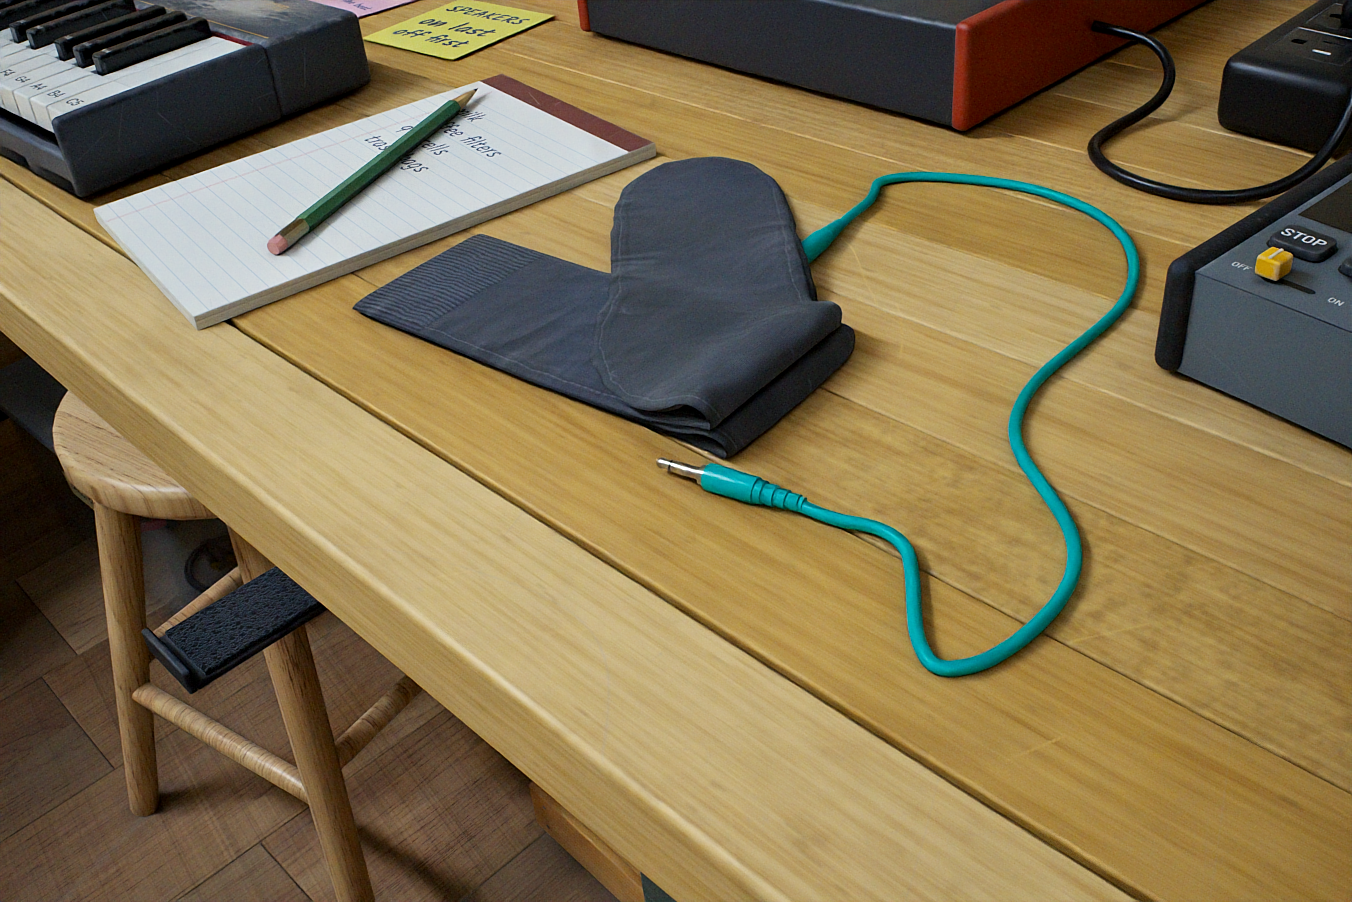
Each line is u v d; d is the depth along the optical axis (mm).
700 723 284
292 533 362
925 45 519
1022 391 370
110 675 1385
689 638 306
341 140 574
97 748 1300
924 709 281
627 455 368
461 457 375
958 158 511
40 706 1356
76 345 455
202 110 579
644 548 334
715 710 286
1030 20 524
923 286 431
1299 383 341
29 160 582
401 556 341
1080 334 398
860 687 288
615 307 422
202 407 412
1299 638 287
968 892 243
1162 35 604
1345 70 472
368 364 424
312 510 361
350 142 571
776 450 364
